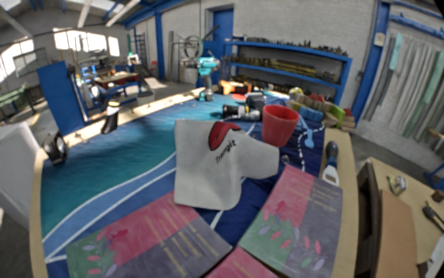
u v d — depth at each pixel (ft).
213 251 0.538
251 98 2.016
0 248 1.464
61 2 10.020
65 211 0.679
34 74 12.921
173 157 1.191
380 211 1.150
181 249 0.547
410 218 0.852
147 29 17.524
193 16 11.936
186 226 0.645
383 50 4.160
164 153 1.232
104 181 0.935
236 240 0.645
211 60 2.026
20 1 5.785
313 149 1.277
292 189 0.816
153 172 1.043
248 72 11.169
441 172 2.852
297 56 8.088
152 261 0.491
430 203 0.871
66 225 0.605
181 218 0.682
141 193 0.879
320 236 0.539
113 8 13.425
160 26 15.197
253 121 1.757
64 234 0.557
